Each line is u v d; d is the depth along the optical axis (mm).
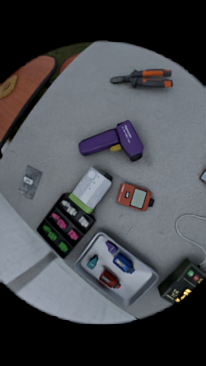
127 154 325
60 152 379
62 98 393
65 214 351
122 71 359
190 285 247
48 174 382
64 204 350
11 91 444
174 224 304
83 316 284
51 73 420
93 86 374
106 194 343
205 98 304
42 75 422
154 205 317
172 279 269
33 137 404
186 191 304
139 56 352
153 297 298
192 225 295
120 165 341
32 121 410
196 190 299
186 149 310
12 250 334
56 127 388
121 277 315
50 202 375
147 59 346
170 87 327
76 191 318
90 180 314
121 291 312
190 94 314
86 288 391
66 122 383
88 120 368
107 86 365
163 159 320
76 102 381
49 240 357
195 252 288
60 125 386
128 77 340
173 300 245
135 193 315
